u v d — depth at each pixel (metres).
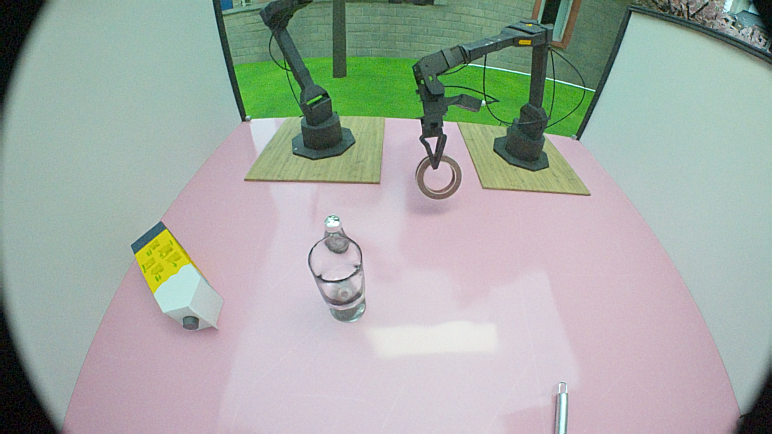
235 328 0.376
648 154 0.616
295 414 0.294
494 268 0.503
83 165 0.292
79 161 0.281
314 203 0.610
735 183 0.319
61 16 0.159
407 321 0.418
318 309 0.422
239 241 0.511
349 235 0.547
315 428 0.283
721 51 0.293
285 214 0.579
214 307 0.377
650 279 0.475
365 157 0.743
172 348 0.325
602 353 0.361
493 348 0.384
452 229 0.575
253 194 0.621
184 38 0.517
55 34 0.162
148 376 0.277
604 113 0.810
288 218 0.570
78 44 0.218
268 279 0.454
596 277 0.486
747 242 0.281
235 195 0.615
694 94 0.413
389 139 0.844
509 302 0.448
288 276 0.464
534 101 0.670
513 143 0.771
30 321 0.152
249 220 0.557
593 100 0.845
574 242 0.560
